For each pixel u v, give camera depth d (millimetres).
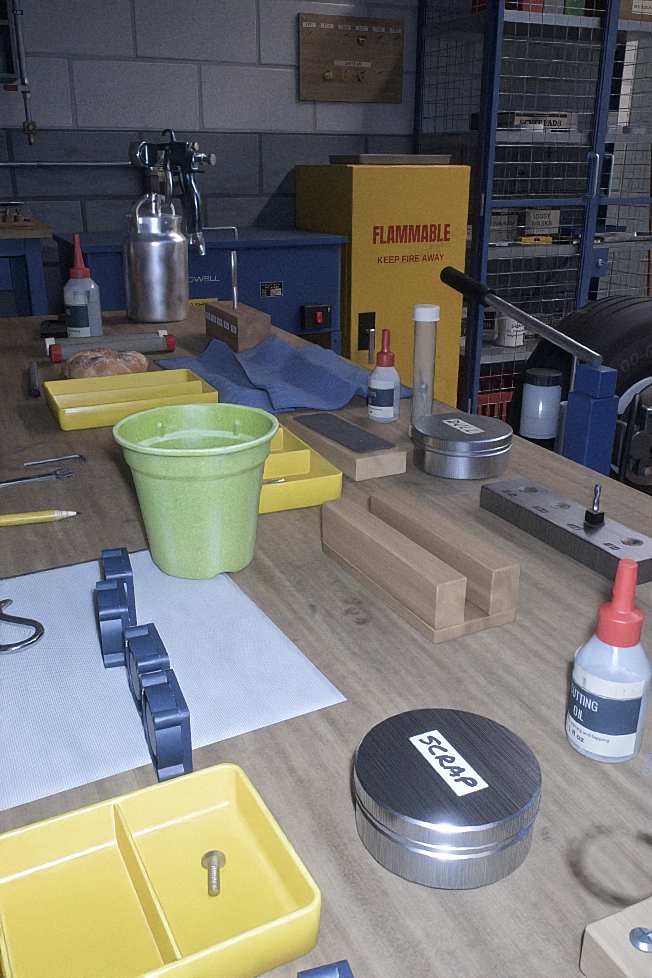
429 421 688
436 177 2671
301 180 2891
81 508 599
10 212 2349
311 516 586
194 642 432
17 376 967
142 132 2702
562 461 696
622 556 491
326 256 2532
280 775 339
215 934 266
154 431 523
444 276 1156
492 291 1088
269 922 249
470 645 430
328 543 522
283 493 588
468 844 276
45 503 608
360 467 648
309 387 903
